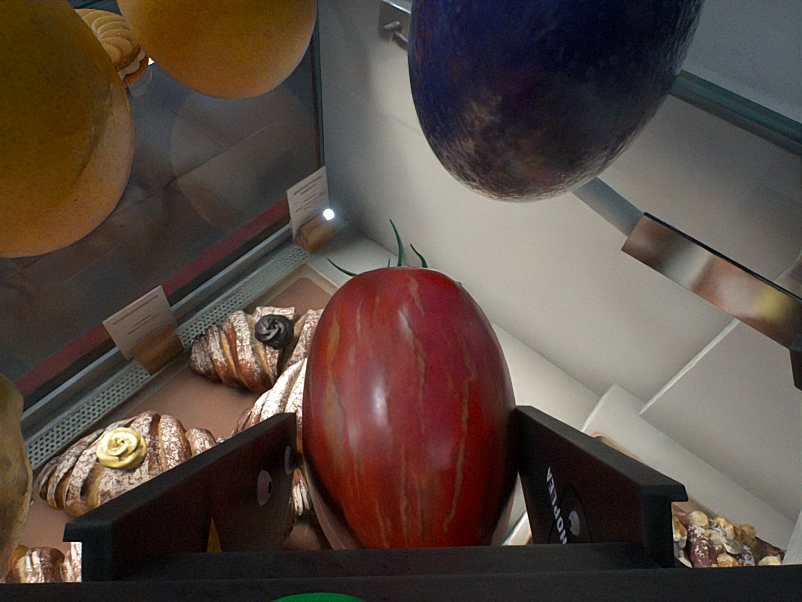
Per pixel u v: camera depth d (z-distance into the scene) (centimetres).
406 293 12.3
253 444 9.4
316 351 12.5
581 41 13.8
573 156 16.6
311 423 11.6
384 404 10.6
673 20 14.0
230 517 8.1
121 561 5.1
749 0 37.1
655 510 5.6
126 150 16.2
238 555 5.5
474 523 10.2
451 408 10.6
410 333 11.4
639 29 13.7
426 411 10.5
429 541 9.8
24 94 12.8
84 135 14.3
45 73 13.1
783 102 29.8
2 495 10.3
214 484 7.5
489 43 14.5
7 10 12.5
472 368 11.3
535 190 18.4
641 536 5.6
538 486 10.3
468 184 19.6
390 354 11.1
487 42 14.5
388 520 9.9
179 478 6.6
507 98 15.2
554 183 18.0
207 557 5.4
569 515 8.0
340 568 5.1
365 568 5.1
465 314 12.3
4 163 13.1
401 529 9.9
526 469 11.4
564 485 8.5
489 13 14.1
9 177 13.3
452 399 10.7
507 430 11.3
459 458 10.3
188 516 6.6
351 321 12.1
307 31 21.1
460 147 17.6
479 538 10.2
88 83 14.2
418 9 16.2
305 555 5.4
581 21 13.5
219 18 18.4
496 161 17.2
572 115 15.3
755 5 36.7
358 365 11.2
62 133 13.7
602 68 14.2
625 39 13.8
